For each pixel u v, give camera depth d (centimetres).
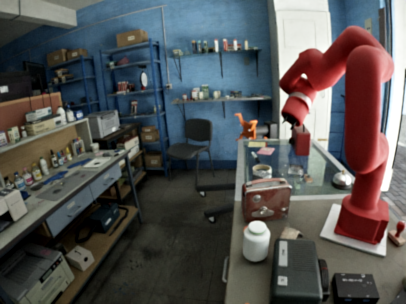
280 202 61.4
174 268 157.2
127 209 202.8
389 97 177.0
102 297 129.4
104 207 184.4
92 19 289.3
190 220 217.3
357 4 191.0
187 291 135.7
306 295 31.8
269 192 60.2
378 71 31.6
